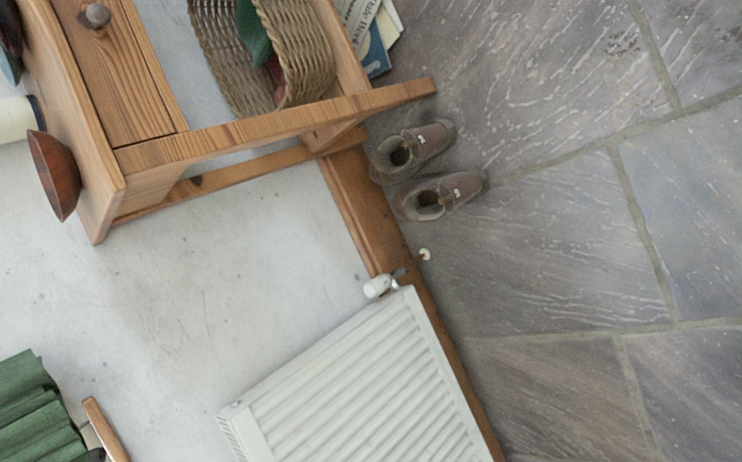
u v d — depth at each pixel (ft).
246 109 3.732
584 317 3.358
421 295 4.402
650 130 2.568
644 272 2.904
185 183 3.049
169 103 2.154
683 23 2.241
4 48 2.036
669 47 2.320
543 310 3.603
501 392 4.294
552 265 3.394
